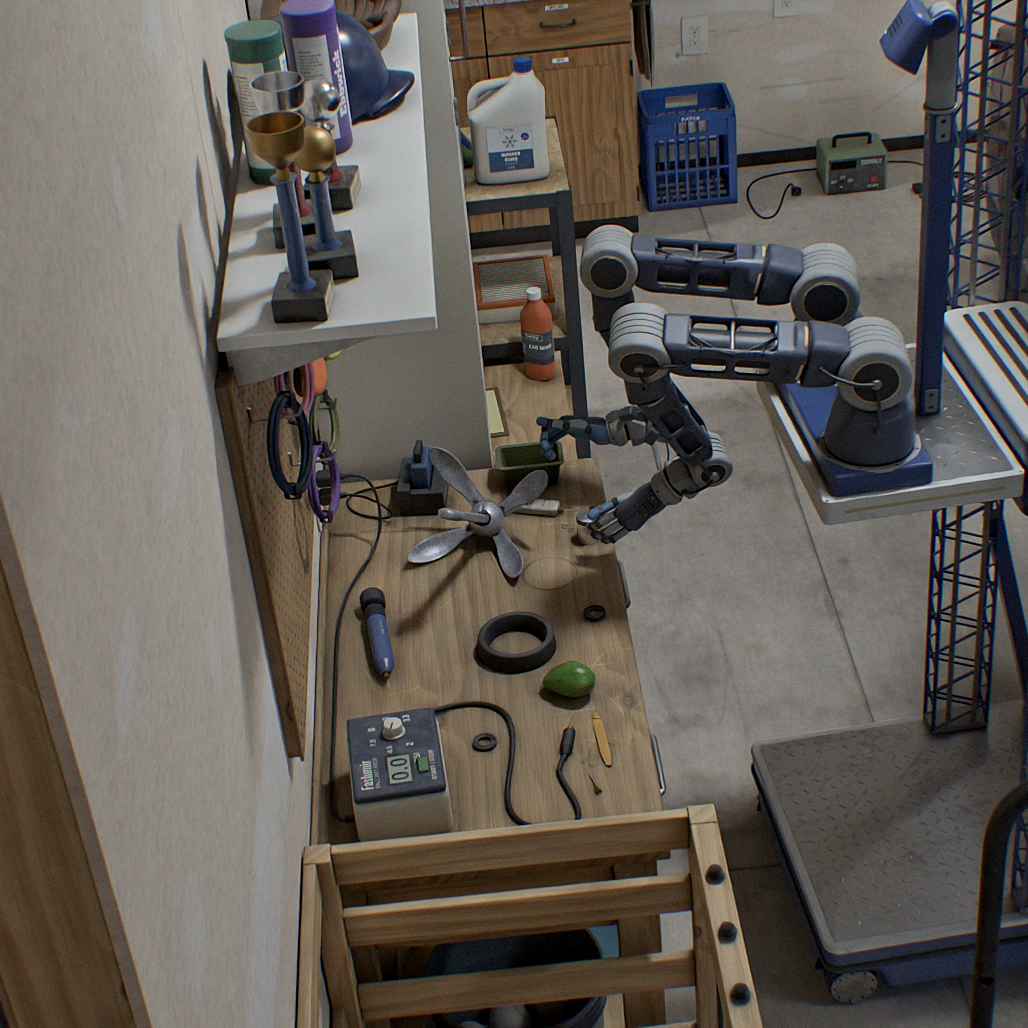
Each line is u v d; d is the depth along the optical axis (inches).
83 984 61.03
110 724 60.95
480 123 181.22
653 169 253.97
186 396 83.16
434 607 129.98
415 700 122.04
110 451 65.54
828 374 117.37
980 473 121.44
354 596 131.81
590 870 112.04
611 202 246.38
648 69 240.99
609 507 130.35
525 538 135.76
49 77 62.12
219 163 102.66
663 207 257.23
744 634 181.27
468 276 136.04
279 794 99.78
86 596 59.46
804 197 257.25
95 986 61.11
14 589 52.36
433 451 133.83
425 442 143.59
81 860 58.03
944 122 115.74
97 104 69.86
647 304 118.88
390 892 112.10
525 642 125.97
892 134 265.49
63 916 59.30
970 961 141.71
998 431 125.72
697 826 104.93
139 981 61.23
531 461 142.45
